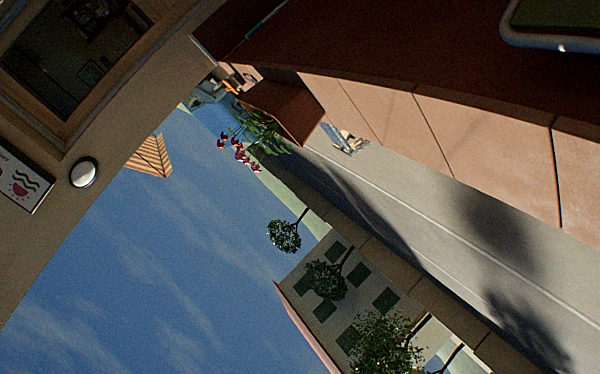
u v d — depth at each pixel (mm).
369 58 899
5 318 2027
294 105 1164
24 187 1752
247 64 1571
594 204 442
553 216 569
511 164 566
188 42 1999
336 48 1083
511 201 667
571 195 478
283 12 1981
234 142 1439
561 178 471
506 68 559
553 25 385
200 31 2002
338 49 1068
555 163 469
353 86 860
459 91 602
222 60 2032
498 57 589
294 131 1194
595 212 452
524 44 417
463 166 732
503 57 580
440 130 689
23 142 1743
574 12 363
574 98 431
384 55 860
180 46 1987
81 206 2059
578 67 455
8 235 1872
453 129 642
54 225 2009
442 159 793
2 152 1621
